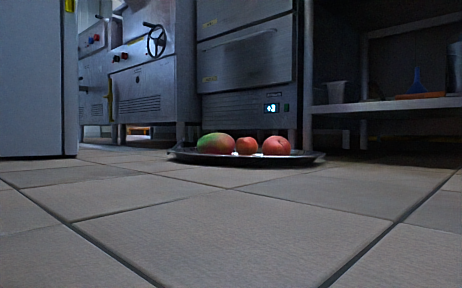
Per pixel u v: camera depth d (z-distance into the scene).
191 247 0.244
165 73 1.545
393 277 0.193
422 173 0.683
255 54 1.267
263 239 0.262
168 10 1.582
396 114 1.152
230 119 1.432
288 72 1.152
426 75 1.472
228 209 0.361
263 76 1.238
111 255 0.231
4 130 0.918
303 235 0.272
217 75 1.435
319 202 0.399
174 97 1.493
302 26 1.194
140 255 0.228
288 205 0.380
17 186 0.504
